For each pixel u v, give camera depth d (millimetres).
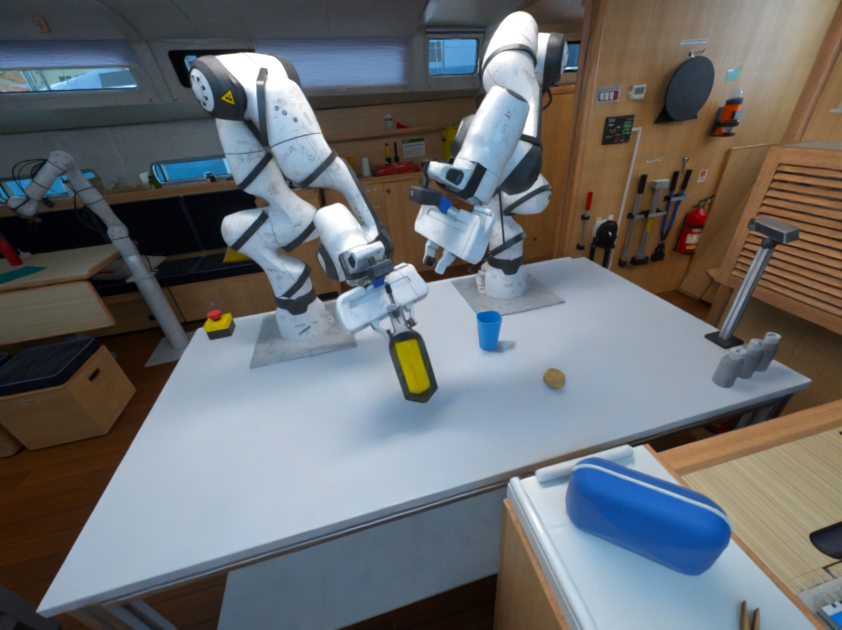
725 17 1818
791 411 1200
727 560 414
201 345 1102
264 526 598
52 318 1959
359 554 1069
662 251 2486
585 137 1949
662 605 383
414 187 582
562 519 468
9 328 1933
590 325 1035
